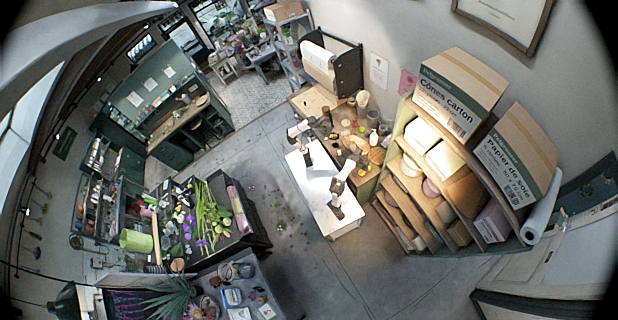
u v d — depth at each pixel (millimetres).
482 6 291
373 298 1696
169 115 2908
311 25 1599
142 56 3964
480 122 403
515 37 248
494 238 489
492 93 372
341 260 2010
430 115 617
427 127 790
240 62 4184
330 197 1577
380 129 1545
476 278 1365
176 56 2215
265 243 2096
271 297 1430
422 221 1253
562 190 245
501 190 408
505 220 458
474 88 399
